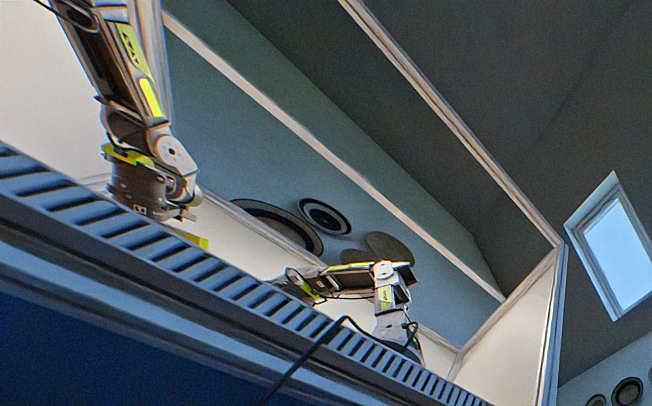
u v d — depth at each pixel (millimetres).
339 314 1280
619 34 2157
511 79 2387
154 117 493
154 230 235
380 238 2272
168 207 561
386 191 2581
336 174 2226
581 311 2912
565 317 3029
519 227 3044
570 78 2377
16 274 203
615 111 2300
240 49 2019
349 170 1013
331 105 2484
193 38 778
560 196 2720
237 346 273
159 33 763
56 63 672
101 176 863
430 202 3031
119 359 342
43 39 637
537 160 2749
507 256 3222
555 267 1061
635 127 2256
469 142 924
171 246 239
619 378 2584
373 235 2213
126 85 441
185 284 239
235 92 1863
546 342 748
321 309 1229
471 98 2481
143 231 230
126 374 366
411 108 2538
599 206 2736
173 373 362
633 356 2595
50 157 752
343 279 726
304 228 1810
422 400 375
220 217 1085
